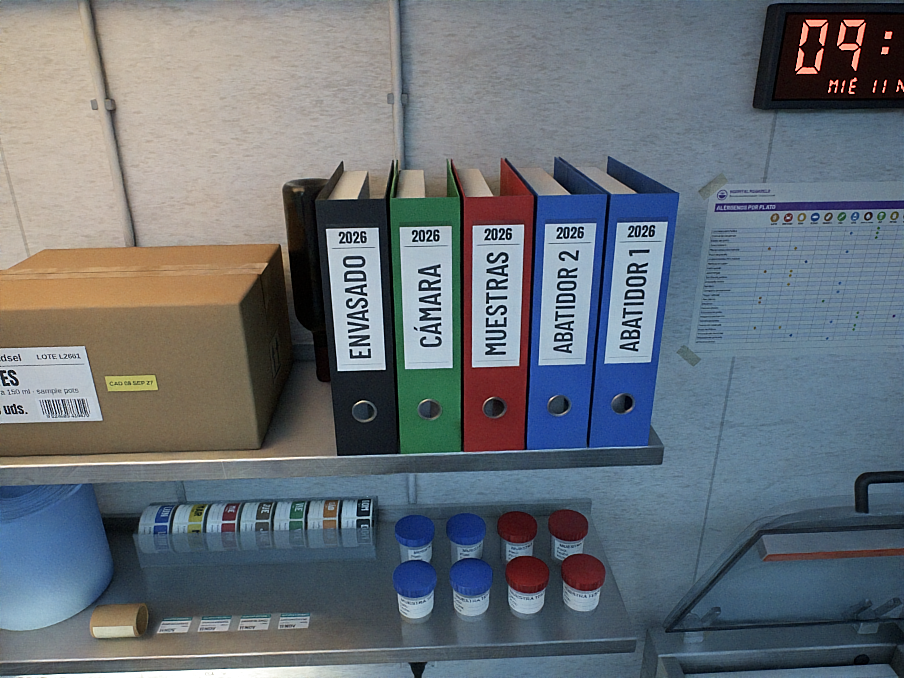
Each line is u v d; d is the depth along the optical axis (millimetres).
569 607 1034
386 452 835
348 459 836
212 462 830
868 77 950
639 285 760
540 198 717
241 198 1019
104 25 917
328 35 934
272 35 931
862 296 1122
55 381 799
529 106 982
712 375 1172
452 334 776
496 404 952
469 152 1005
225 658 961
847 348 1160
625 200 722
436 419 820
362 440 827
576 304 767
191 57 938
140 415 823
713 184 1037
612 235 736
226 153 992
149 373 801
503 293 758
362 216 717
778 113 1000
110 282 842
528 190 744
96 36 922
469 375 798
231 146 988
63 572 996
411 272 744
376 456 836
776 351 1157
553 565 1120
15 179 994
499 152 1007
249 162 998
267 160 998
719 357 1158
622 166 913
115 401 814
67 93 950
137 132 975
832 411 1211
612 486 1257
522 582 984
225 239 1043
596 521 1288
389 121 983
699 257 1085
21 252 1038
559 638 980
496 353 787
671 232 738
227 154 992
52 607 1000
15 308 763
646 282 759
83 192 1006
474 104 978
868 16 918
